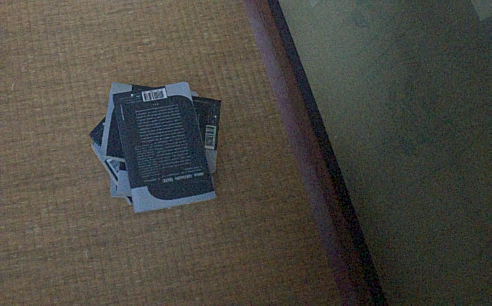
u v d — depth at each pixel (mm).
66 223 910
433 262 689
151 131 795
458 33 600
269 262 875
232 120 988
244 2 1100
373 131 793
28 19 1090
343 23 837
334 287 854
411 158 711
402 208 743
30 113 1000
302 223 902
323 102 933
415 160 704
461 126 613
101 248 890
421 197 700
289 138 970
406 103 708
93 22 1085
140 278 868
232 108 999
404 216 741
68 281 867
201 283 862
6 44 1065
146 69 1037
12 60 1049
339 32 852
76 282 866
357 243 873
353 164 860
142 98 814
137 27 1078
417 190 706
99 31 1075
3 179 945
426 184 687
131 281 866
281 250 883
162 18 1087
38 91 1019
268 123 984
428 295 706
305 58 977
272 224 902
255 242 890
